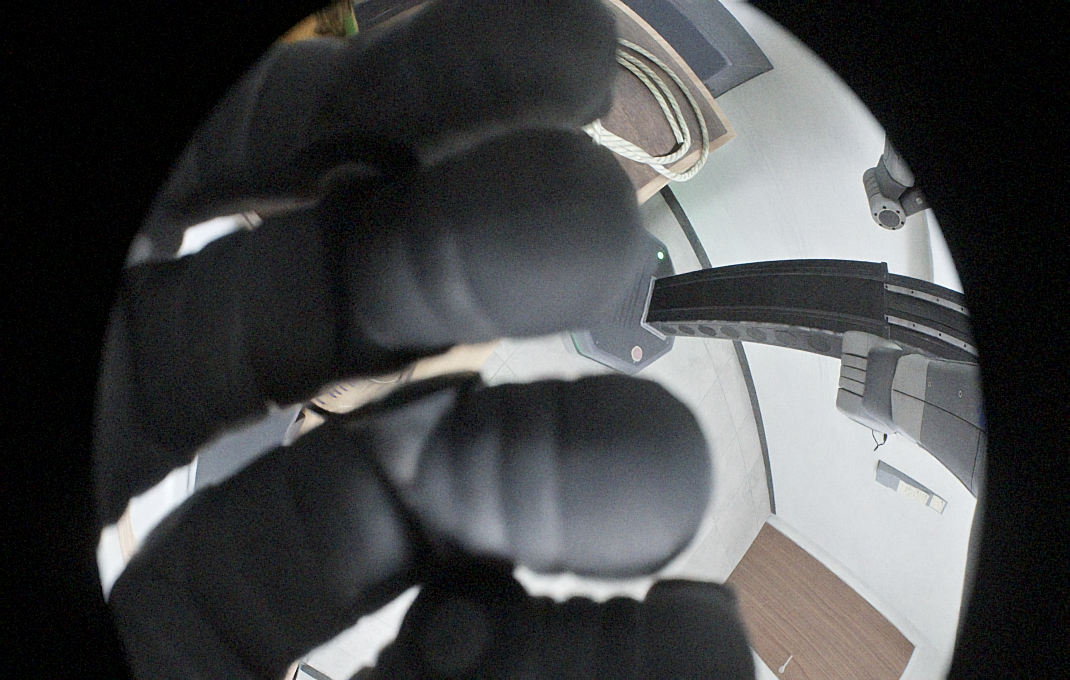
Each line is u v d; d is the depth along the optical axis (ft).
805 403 3.393
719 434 4.882
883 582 2.443
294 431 0.534
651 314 2.675
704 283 1.939
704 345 4.124
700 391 4.393
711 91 0.727
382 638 4.135
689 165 0.609
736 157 1.609
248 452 0.433
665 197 3.039
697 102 0.487
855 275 0.621
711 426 4.737
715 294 1.821
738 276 1.568
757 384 4.428
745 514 6.234
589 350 2.797
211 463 0.384
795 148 0.872
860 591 3.205
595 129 0.480
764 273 1.325
